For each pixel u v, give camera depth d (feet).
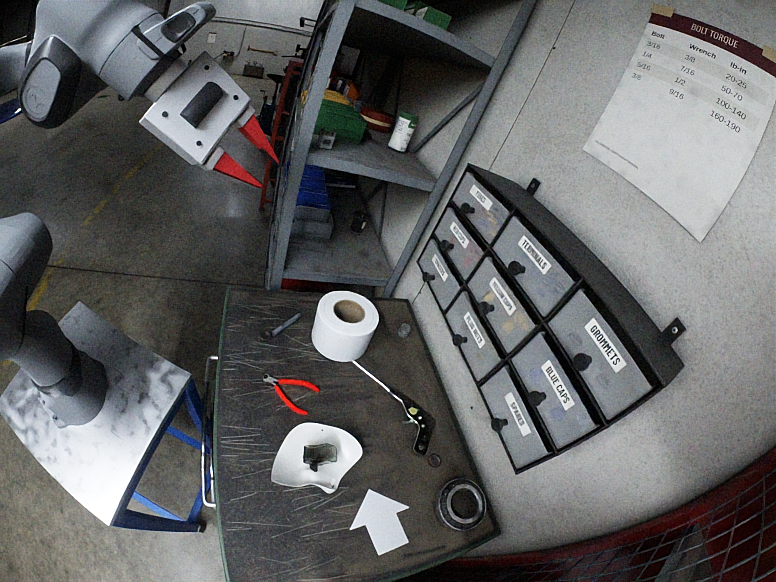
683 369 0.845
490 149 2.221
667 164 0.946
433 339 2.795
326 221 3.844
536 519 1.374
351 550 1.269
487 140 2.255
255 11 25.640
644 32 0.851
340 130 2.718
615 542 0.767
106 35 0.381
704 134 0.719
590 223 1.414
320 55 1.654
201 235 7.057
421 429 2.037
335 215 4.206
